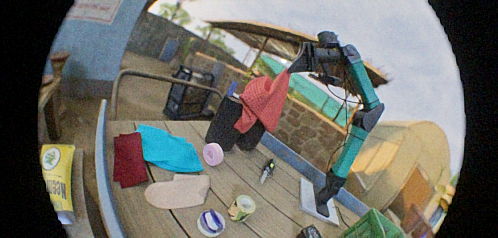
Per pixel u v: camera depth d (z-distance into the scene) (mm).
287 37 2341
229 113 422
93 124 676
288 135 2361
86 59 516
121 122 278
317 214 353
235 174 403
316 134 2100
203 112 2366
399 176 1143
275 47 3693
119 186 146
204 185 281
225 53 10110
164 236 132
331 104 7765
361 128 338
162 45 5788
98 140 123
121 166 181
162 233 135
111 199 90
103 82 933
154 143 300
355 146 359
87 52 481
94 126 676
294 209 363
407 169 1047
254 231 239
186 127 493
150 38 4889
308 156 2170
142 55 5021
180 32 6147
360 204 453
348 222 373
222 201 284
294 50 3028
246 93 354
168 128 417
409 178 961
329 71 381
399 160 1194
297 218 327
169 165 273
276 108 425
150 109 1661
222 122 433
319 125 2073
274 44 3522
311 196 448
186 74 1566
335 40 333
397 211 972
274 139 723
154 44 5331
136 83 2061
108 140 198
